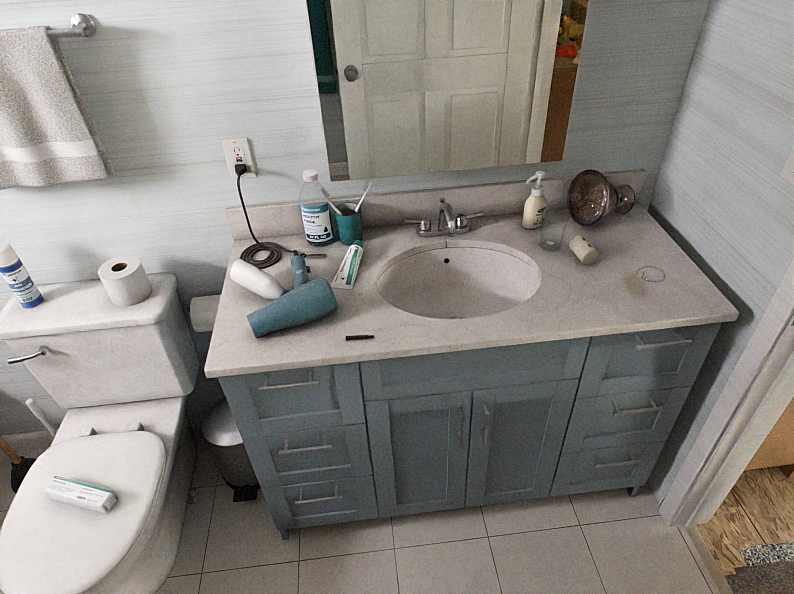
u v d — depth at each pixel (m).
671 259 1.394
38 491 1.420
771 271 1.186
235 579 1.660
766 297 1.209
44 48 1.135
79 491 1.368
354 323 1.261
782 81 1.103
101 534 1.320
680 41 1.349
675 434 1.641
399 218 1.569
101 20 1.187
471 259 1.540
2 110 1.193
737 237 1.282
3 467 2.011
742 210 1.256
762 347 1.218
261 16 1.215
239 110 1.344
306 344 1.214
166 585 1.655
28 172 1.292
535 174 1.451
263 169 1.451
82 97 1.285
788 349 1.199
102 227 1.511
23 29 1.117
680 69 1.395
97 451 1.507
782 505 1.761
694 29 1.334
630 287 1.314
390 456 1.473
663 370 1.371
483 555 1.681
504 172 1.534
